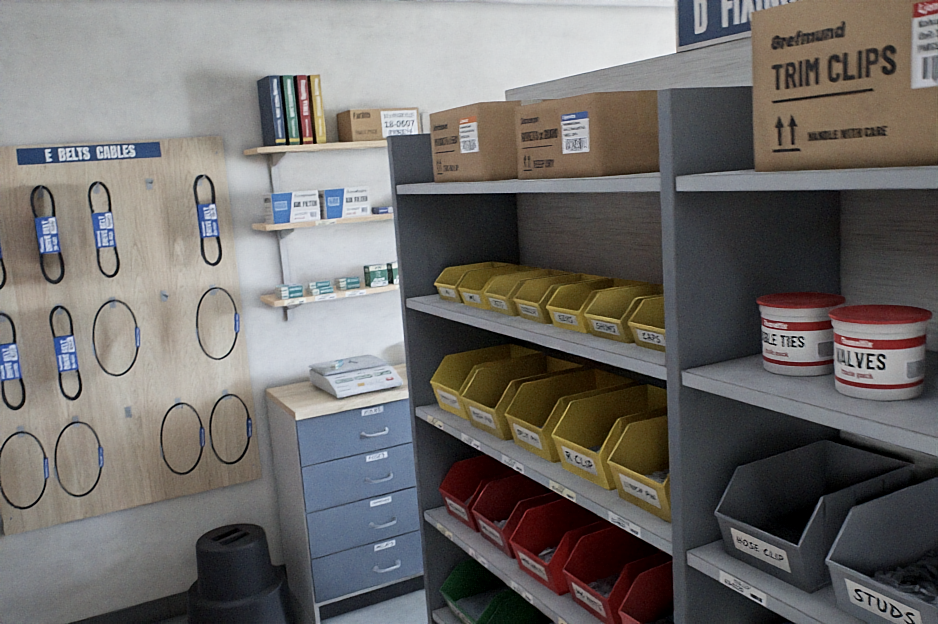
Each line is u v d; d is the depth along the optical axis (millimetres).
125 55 3262
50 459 3288
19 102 3119
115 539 3455
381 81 3741
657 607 1580
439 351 2201
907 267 1275
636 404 1746
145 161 3318
